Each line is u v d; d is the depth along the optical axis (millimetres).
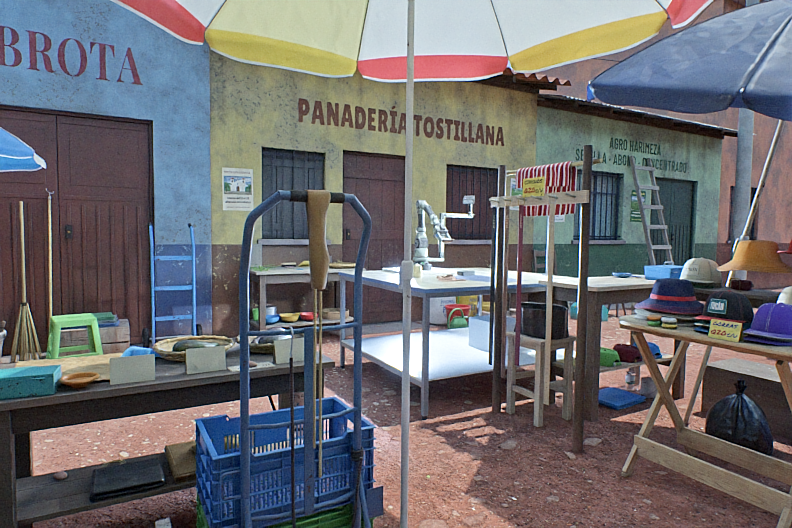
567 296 3119
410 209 1529
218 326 5072
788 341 1783
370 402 3260
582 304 2500
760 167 10137
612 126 7760
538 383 2856
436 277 3531
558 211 2711
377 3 2062
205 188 4934
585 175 2466
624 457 2506
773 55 1757
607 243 7801
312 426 1440
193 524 1890
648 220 8332
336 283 5524
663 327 2063
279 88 5227
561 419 2995
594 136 7578
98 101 4455
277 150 5327
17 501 1666
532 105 6939
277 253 5323
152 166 4740
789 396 1807
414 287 3007
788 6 2025
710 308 2005
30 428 1526
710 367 3112
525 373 3121
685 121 7966
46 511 1610
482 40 2168
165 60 4694
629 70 2187
